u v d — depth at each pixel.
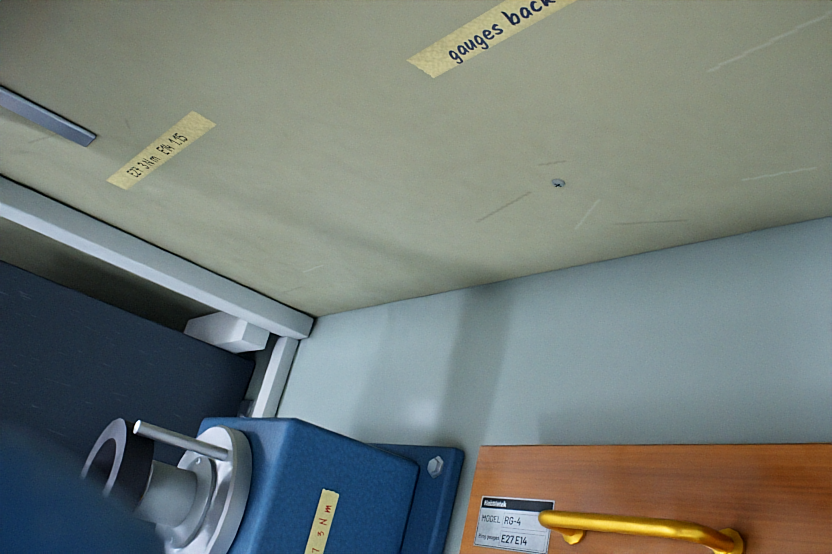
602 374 0.509
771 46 0.322
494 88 0.396
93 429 0.814
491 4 0.340
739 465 0.359
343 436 0.552
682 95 0.365
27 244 0.881
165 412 0.863
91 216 0.736
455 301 0.672
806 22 0.306
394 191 0.531
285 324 0.843
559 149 0.433
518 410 0.556
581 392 0.516
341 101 0.442
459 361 0.633
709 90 0.357
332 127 0.472
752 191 0.424
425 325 0.693
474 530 0.473
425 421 0.634
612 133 0.406
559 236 0.532
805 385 0.400
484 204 0.516
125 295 0.988
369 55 0.396
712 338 0.455
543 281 0.593
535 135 0.426
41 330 0.798
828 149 0.375
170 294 0.929
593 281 0.551
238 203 0.618
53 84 0.510
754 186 0.419
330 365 0.797
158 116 0.515
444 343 0.659
